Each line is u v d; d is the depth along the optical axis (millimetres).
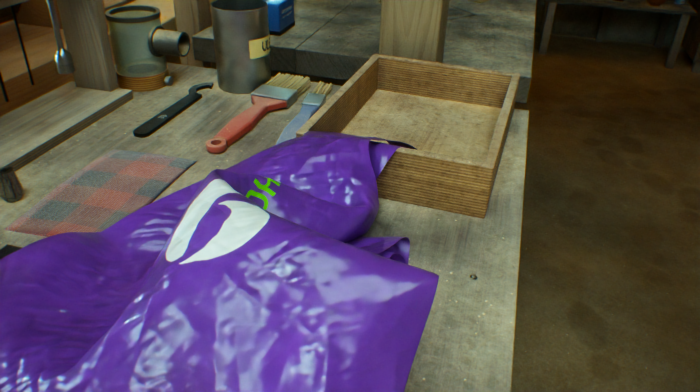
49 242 446
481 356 400
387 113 723
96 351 309
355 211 461
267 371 292
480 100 751
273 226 325
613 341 1577
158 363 299
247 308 305
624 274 1824
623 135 2697
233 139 657
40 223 513
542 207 2144
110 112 723
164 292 313
